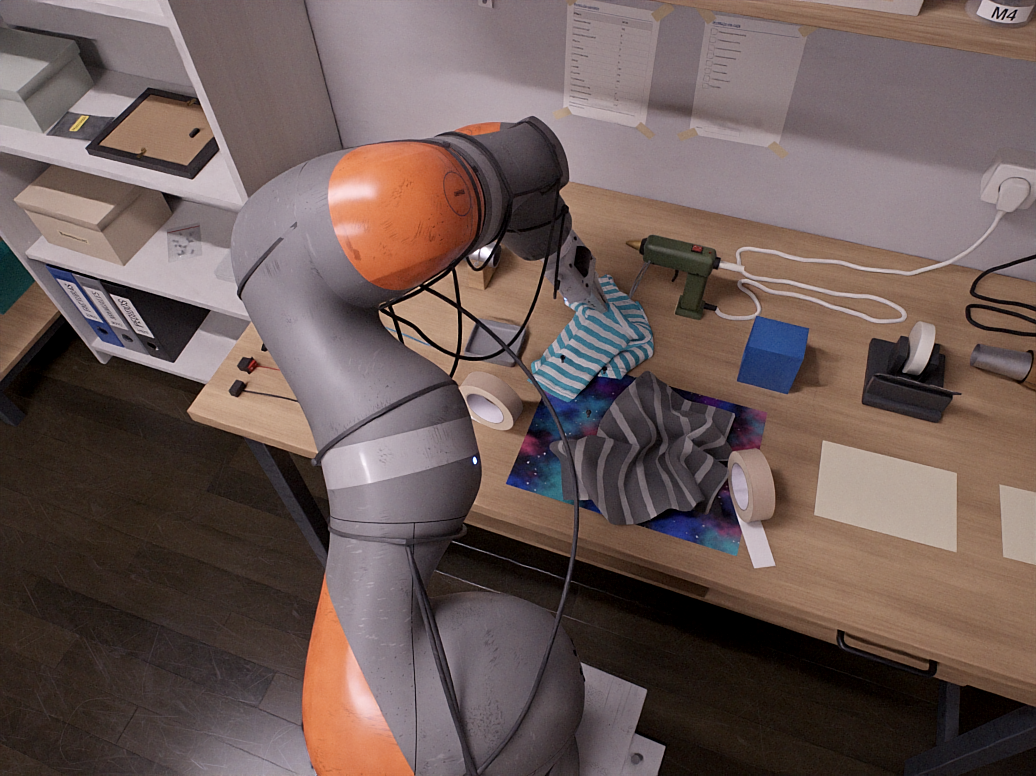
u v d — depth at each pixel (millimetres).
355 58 1435
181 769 1601
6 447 2068
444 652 596
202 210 1936
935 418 1133
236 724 1648
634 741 1595
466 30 1306
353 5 1345
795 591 1006
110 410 2128
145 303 1940
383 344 667
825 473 1103
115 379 2189
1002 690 1044
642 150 1374
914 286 1302
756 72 1186
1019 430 1135
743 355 1228
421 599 589
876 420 1152
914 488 1085
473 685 606
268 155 1390
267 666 1716
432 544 629
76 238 1810
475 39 1314
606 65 1265
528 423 1167
